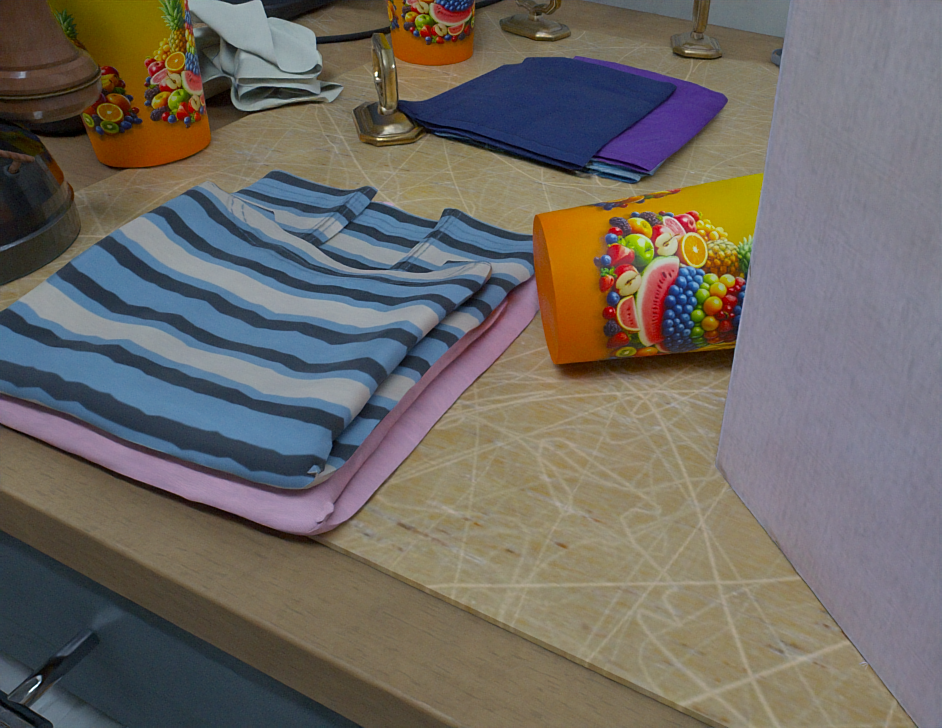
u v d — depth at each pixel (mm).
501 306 397
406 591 282
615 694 257
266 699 320
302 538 298
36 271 418
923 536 233
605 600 280
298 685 276
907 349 226
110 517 301
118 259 381
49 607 373
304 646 264
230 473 299
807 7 239
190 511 305
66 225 434
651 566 292
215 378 321
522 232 478
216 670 328
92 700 401
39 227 416
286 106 607
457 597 278
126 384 313
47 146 540
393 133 566
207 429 298
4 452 323
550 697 255
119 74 485
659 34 814
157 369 323
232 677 325
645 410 359
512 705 252
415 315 355
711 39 790
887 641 254
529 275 420
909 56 208
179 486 300
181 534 296
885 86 217
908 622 245
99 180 507
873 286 234
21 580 373
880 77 218
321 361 340
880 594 254
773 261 276
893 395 234
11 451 324
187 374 321
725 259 352
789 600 284
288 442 290
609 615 275
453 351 364
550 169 547
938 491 225
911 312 223
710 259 352
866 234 233
